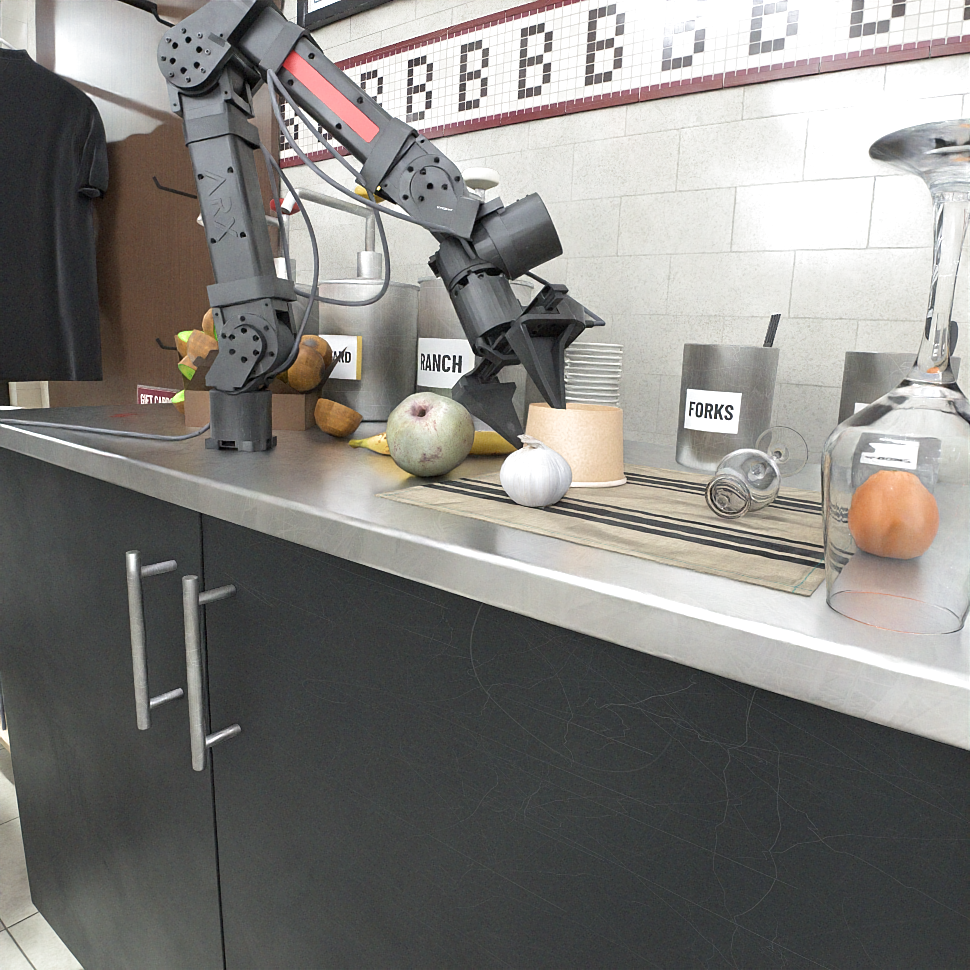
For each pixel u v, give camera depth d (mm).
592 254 940
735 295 834
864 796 297
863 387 612
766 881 329
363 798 509
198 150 640
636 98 870
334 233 1237
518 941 433
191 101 634
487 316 620
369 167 628
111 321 1726
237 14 600
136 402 1694
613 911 386
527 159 982
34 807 989
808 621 302
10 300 1475
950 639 287
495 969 449
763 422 697
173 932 749
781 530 463
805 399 800
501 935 441
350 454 701
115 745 771
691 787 348
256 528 512
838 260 760
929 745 279
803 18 744
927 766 281
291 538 487
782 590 343
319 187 1246
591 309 952
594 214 931
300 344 881
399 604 459
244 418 683
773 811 323
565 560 377
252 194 664
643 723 360
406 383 1015
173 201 1493
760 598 330
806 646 286
